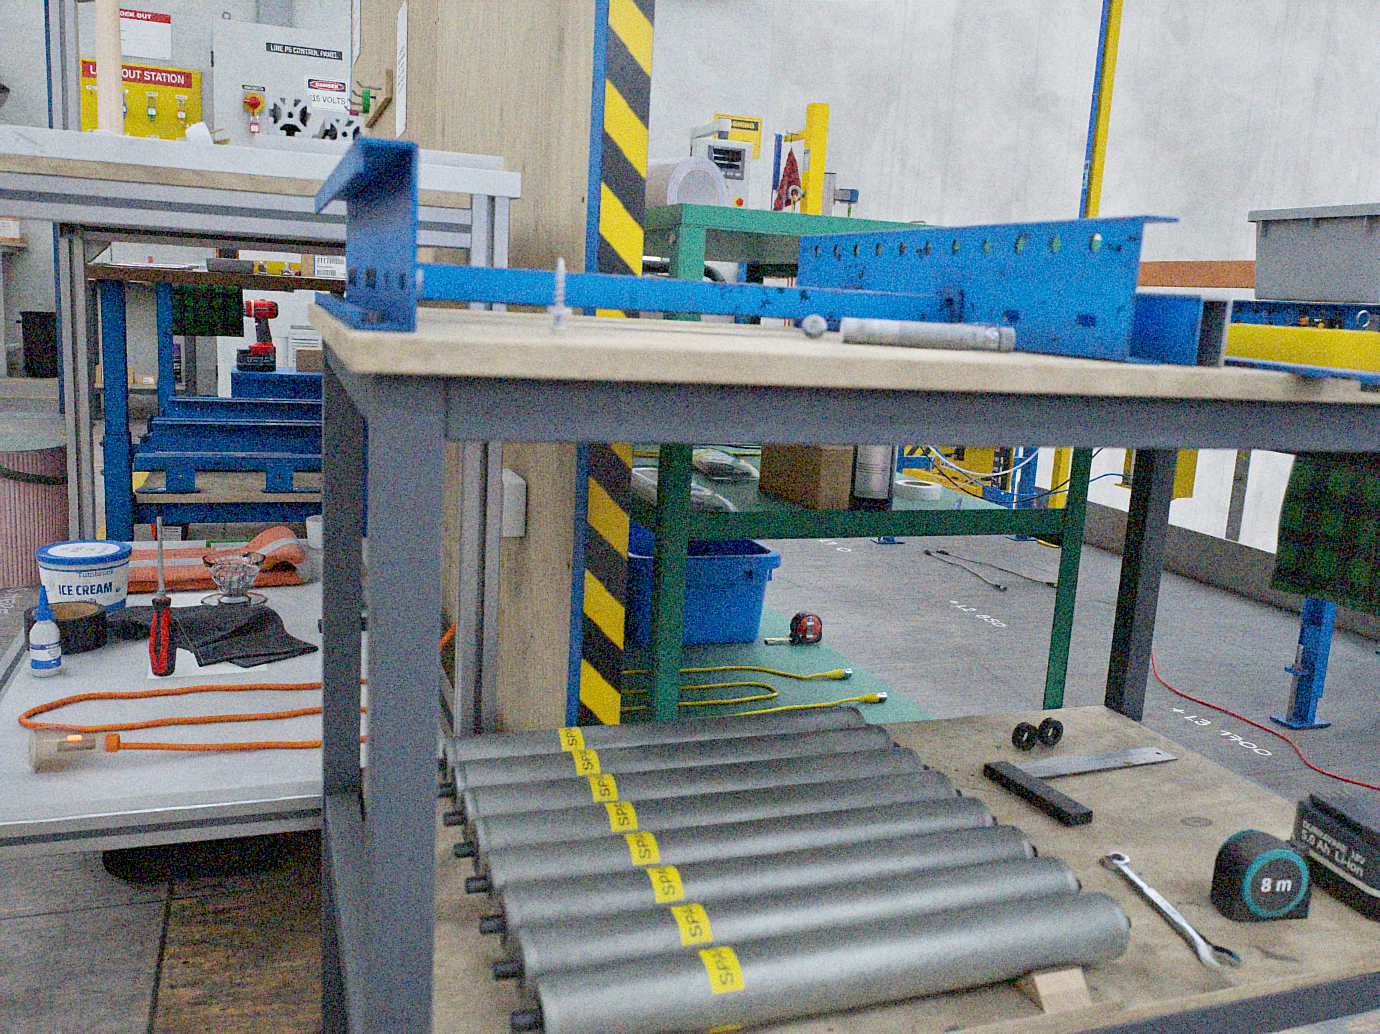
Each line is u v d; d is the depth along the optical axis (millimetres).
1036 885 901
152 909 1435
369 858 620
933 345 813
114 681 1488
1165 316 795
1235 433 771
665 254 2144
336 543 1089
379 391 573
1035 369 689
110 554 1733
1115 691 1473
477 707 1293
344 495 1083
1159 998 851
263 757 1284
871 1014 797
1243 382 746
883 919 850
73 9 1992
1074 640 2872
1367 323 2172
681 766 1098
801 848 953
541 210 1419
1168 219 744
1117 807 1180
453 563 2103
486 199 1182
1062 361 738
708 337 788
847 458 1522
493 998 804
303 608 1859
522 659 1543
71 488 2146
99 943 1358
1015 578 3505
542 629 1430
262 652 1608
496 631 1271
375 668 598
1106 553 3959
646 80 1165
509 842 927
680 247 1223
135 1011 1239
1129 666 1453
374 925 624
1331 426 799
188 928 1399
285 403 3520
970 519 1416
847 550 3760
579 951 773
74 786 1186
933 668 2582
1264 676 2669
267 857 1561
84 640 1590
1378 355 810
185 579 1910
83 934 1374
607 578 1250
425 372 567
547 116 1386
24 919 1397
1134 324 823
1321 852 1035
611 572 1251
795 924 827
